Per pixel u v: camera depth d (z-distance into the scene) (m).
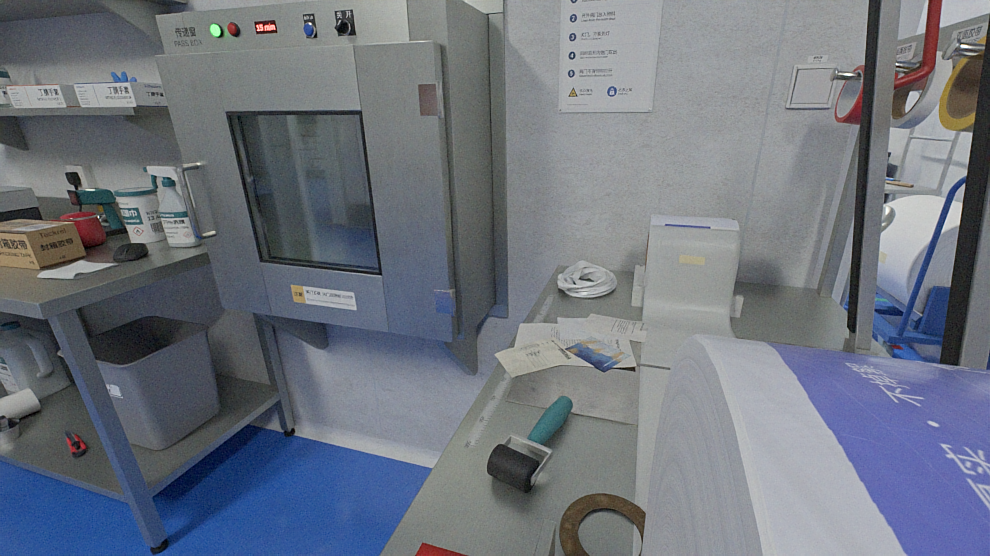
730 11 0.904
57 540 1.324
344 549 1.294
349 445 1.701
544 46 1.029
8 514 1.412
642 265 1.038
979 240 0.411
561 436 0.553
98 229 1.364
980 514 0.065
